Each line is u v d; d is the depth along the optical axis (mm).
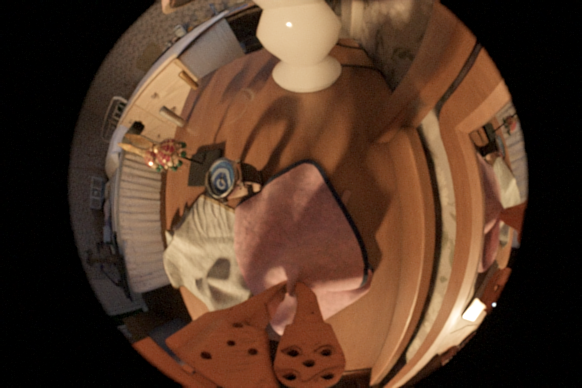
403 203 132
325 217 148
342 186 157
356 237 126
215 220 176
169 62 232
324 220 148
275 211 152
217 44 414
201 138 207
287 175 165
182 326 770
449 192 114
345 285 96
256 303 62
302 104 182
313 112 177
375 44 173
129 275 450
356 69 180
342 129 167
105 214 600
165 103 479
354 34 200
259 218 148
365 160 157
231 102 208
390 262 132
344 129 167
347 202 153
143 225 875
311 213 153
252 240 142
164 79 316
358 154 159
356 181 155
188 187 196
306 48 111
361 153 159
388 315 115
